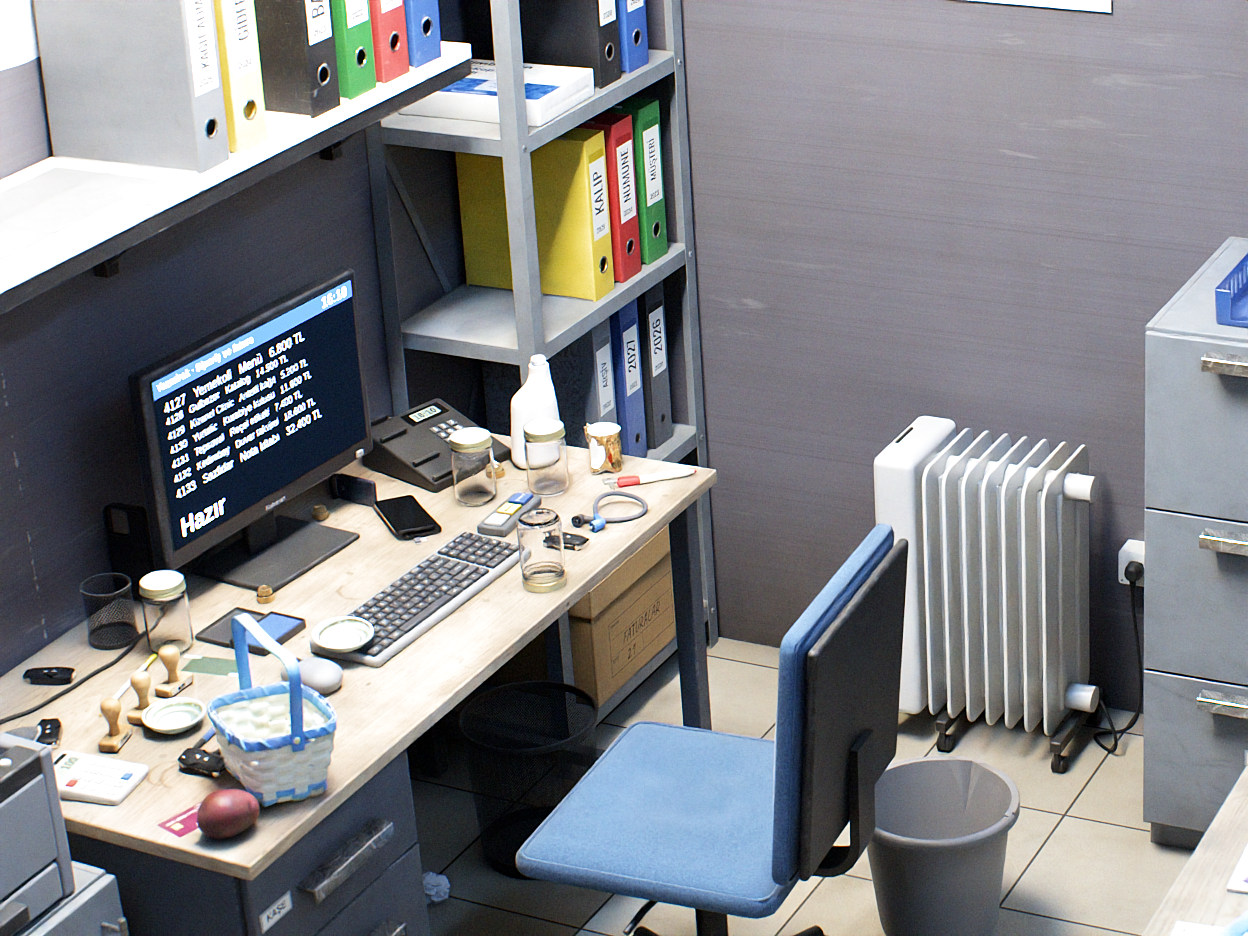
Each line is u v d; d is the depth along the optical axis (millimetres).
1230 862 3227
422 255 5143
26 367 4115
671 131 5397
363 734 3952
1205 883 3186
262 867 3643
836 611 4022
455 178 5221
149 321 4391
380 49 4417
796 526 5632
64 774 3802
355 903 3927
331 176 4832
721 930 4367
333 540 4547
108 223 3811
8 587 4127
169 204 3938
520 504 4657
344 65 4334
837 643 3977
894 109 5219
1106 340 5216
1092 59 5030
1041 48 5061
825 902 4844
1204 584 4731
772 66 5287
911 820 4755
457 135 4839
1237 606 4721
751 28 5276
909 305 5352
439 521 4637
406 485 4777
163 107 3988
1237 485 4641
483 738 5176
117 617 4186
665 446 5518
